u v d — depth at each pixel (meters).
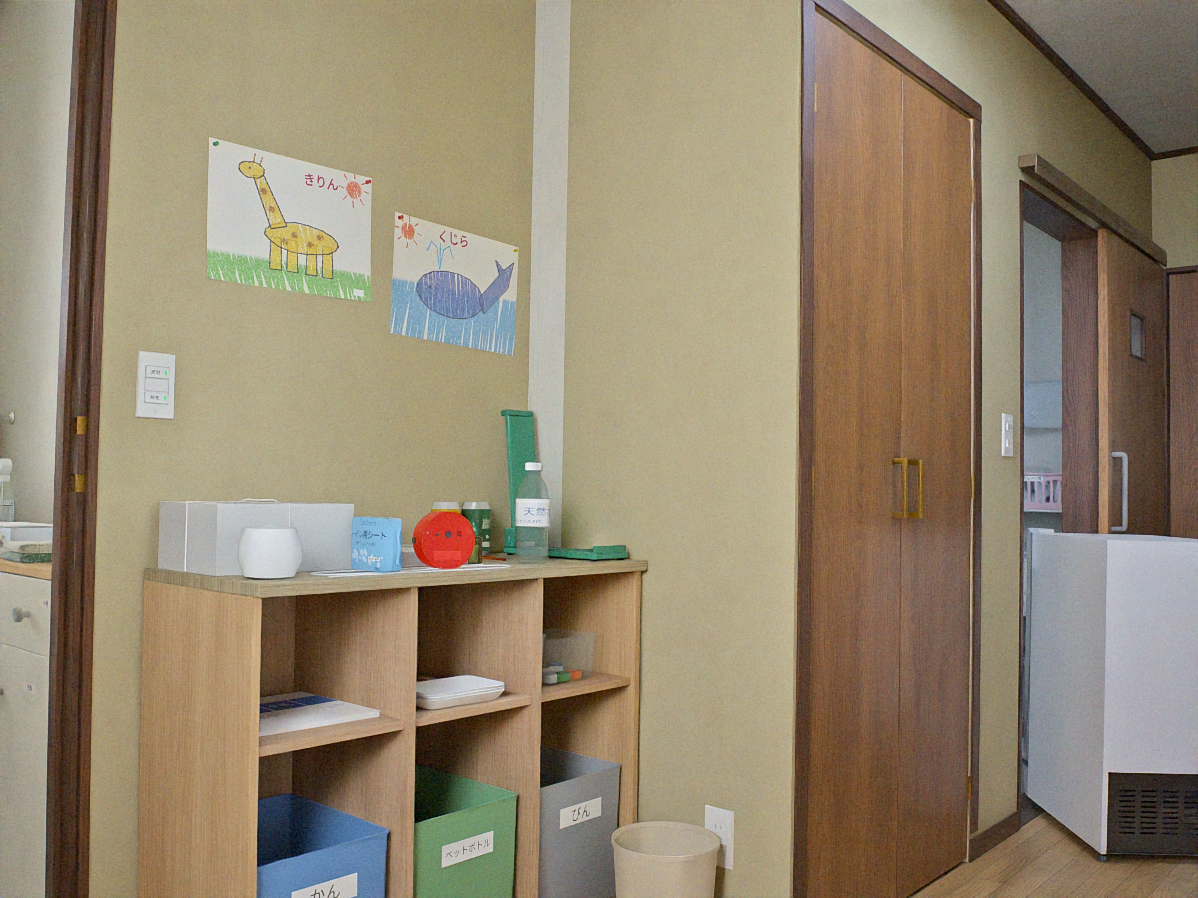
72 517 1.802
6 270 2.858
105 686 1.825
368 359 2.257
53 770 1.795
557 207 2.577
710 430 2.252
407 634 1.861
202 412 1.969
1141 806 2.779
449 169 2.434
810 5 2.167
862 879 2.319
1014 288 3.056
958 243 2.753
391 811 1.875
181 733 1.762
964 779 2.751
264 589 1.621
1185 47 3.251
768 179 2.177
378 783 1.902
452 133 2.441
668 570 2.312
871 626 2.357
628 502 2.395
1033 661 3.277
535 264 2.621
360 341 2.242
